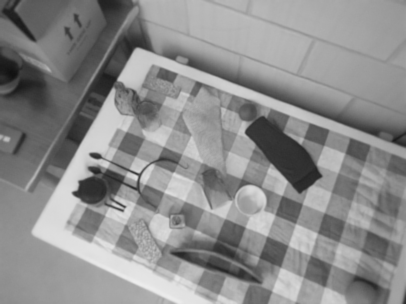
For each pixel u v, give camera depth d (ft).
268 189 3.215
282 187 3.219
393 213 3.141
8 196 6.044
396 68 3.037
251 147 3.336
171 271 3.011
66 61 3.200
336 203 3.172
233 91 3.515
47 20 2.725
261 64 3.825
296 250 3.053
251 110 3.269
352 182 3.228
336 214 3.142
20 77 3.397
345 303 2.924
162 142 3.358
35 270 5.681
